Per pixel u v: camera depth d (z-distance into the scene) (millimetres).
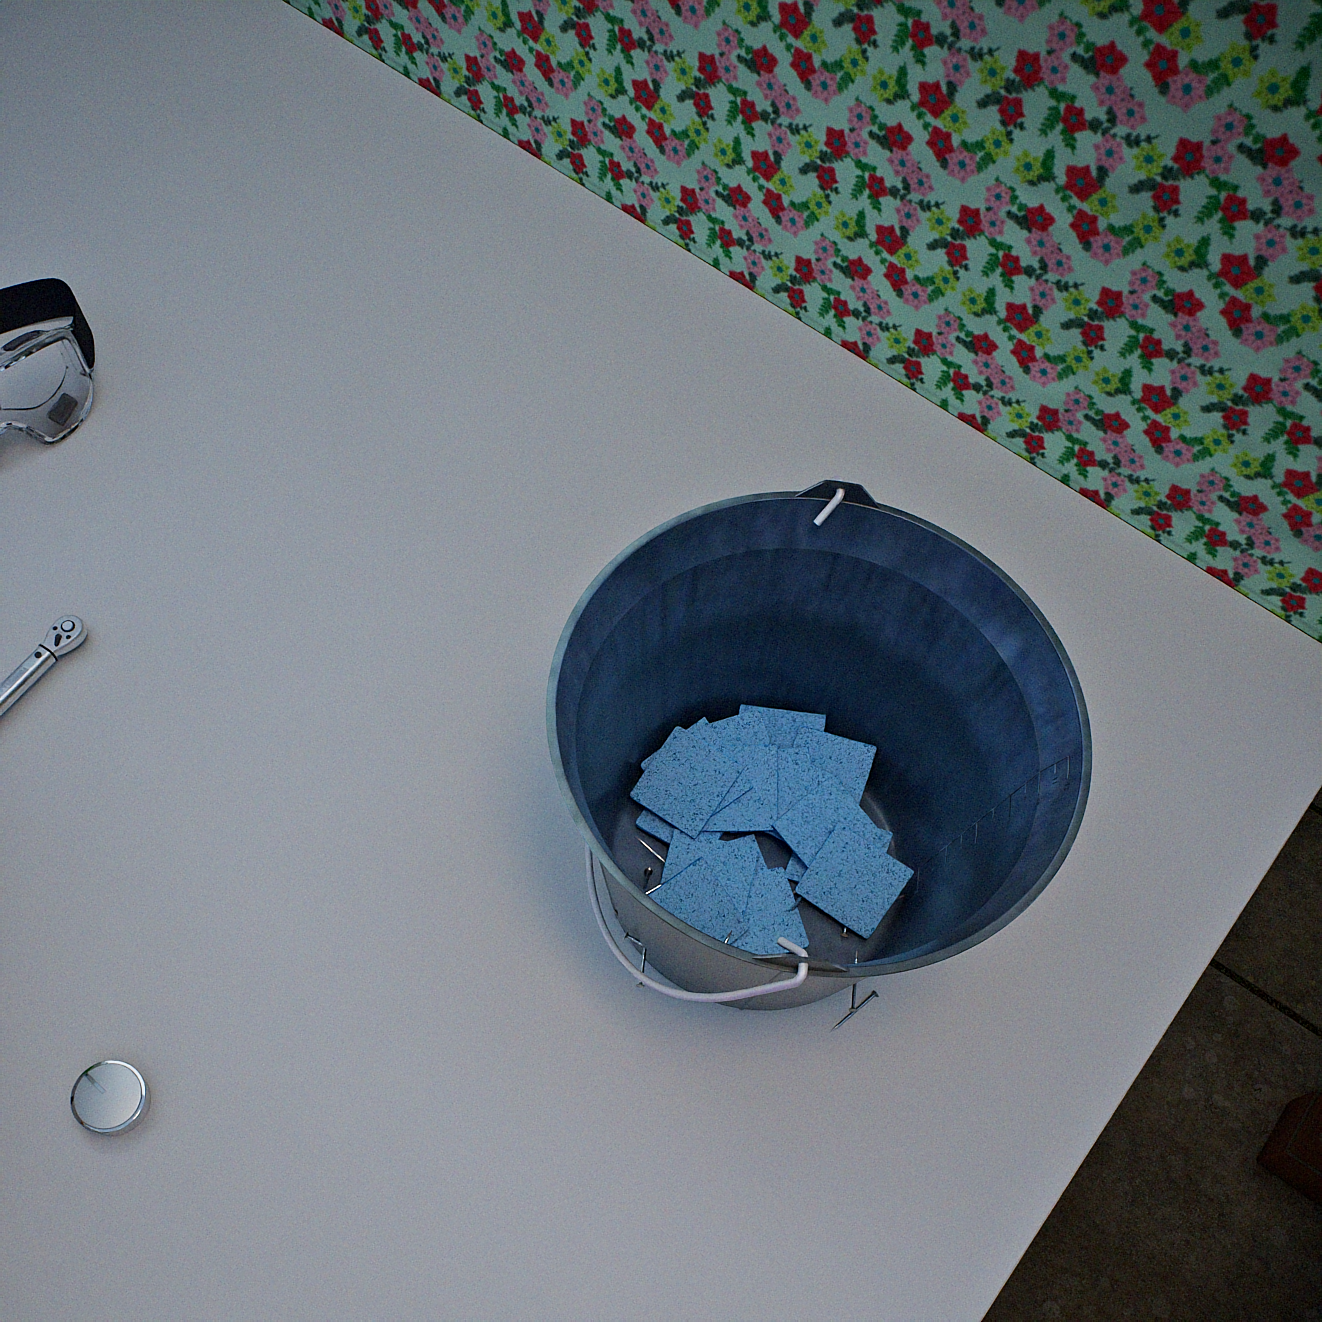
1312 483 1001
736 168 1127
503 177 1257
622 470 1137
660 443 1149
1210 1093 1725
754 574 889
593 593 810
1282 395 964
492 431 1146
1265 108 829
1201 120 858
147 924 966
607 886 908
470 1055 941
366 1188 903
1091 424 1090
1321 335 913
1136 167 908
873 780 1017
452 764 1025
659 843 1002
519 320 1193
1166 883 1017
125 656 1047
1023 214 988
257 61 1299
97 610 1061
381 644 1062
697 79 1085
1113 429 1080
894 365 1177
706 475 1139
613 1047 948
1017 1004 975
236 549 1089
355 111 1280
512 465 1133
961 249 1045
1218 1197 1675
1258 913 1822
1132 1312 1618
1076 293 1009
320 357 1167
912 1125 937
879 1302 892
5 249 1195
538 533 1109
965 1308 893
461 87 1264
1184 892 1014
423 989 957
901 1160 928
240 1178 902
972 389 1142
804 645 950
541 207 1245
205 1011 944
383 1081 931
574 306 1202
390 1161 911
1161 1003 980
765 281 1201
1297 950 1804
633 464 1140
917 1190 921
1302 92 809
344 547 1094
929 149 998
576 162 1241
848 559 874
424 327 1185
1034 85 911
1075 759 789
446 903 983
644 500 1126
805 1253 901
